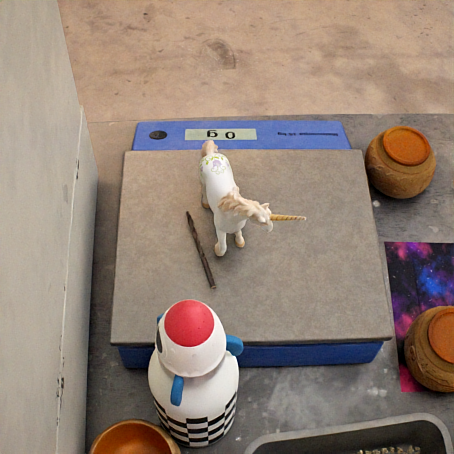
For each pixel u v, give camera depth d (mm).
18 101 401
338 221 648
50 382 459
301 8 2153
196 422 507
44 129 475
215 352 441
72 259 571
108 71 1963
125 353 594
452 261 707
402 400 619
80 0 2165
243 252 627
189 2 2158
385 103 1912
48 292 471
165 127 761
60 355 499
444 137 809
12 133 387
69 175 570
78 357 574
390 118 824
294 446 564
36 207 445
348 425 560
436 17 2159
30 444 389
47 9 483
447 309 613
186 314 418
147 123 770
